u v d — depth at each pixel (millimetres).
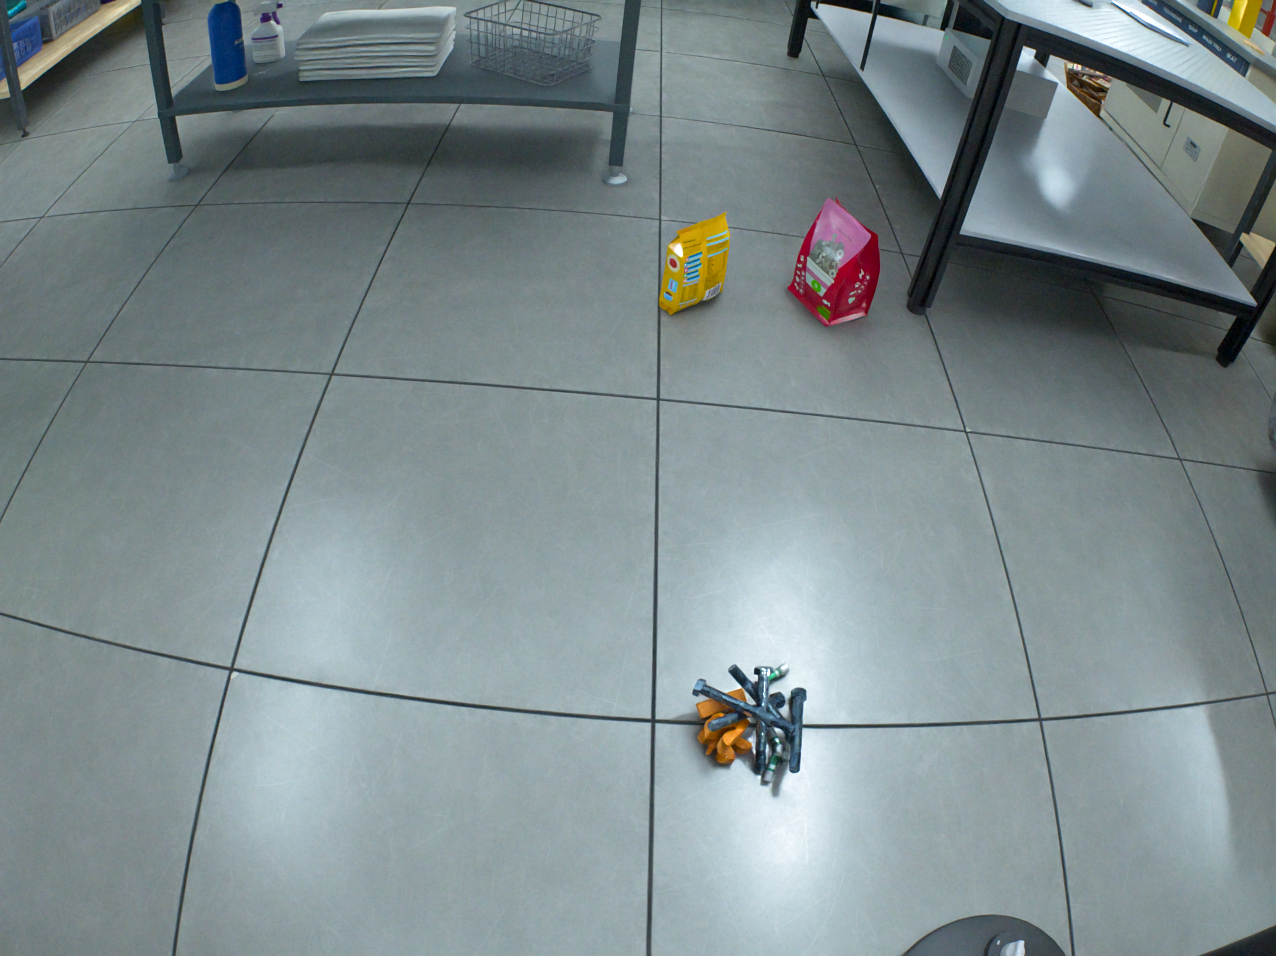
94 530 1110
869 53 2244
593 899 871
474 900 852
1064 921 861
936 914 877
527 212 1796
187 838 830
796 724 1016
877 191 2068
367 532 1185
